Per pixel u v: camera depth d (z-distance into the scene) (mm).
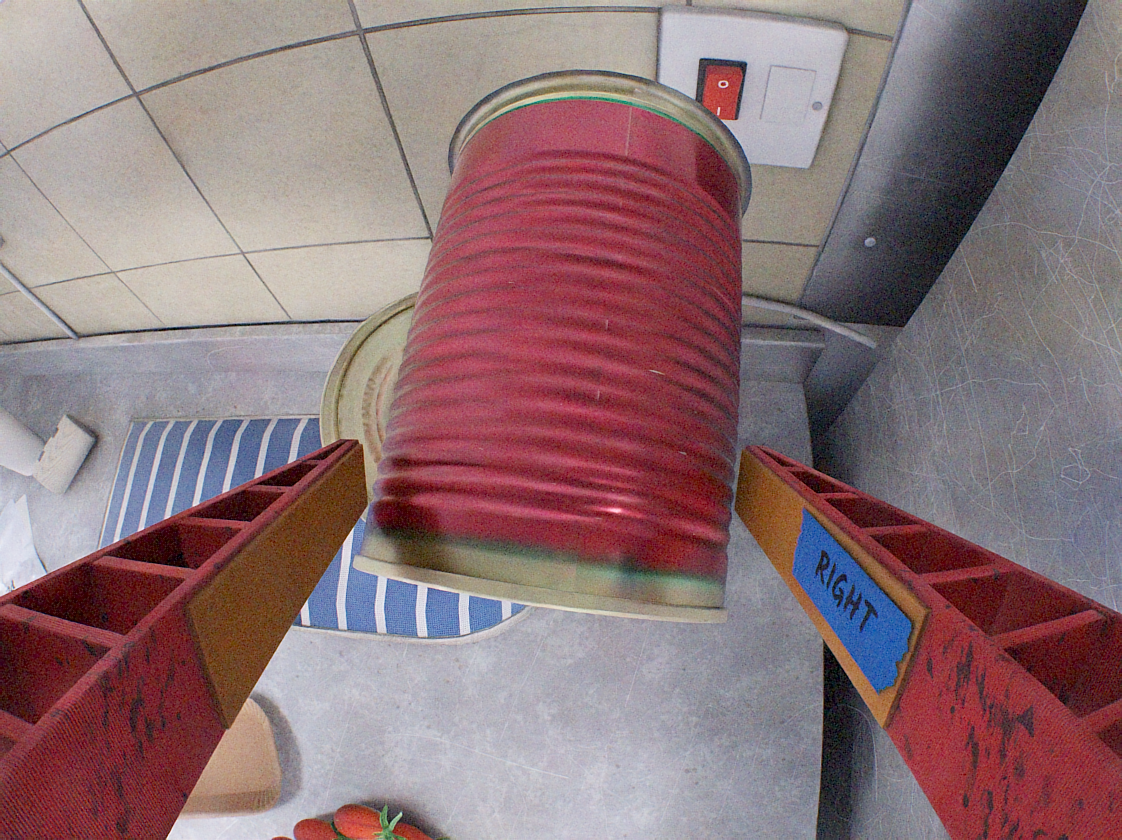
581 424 98
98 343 473
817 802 315
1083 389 154
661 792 332
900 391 317
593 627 387
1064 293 162
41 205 305
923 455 285
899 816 239
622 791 335
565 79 122
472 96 256
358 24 216
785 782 325
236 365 494
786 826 310
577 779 341
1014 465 199
